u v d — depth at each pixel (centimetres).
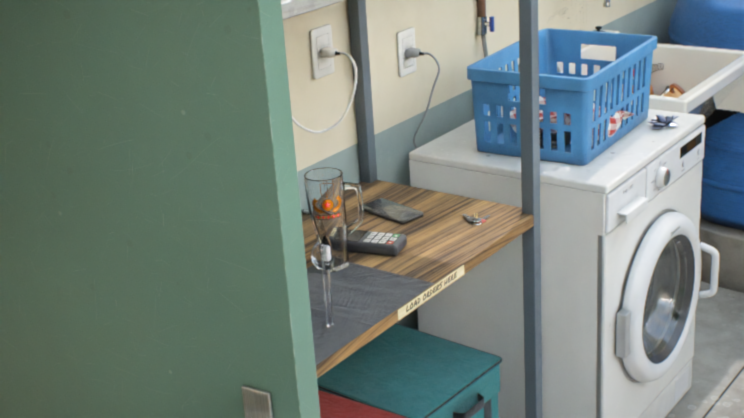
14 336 157.4
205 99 122.9
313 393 134.2
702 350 350.8
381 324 210.4
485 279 283.9
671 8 427.8
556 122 282.8
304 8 177.0
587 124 263.0
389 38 282.3
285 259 125.1
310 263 236.5
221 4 117.1
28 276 150.9
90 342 148.8
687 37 380.5
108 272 141.8
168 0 120.8
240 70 118.9
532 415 273.6
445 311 295.7
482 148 280.7
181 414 144.0
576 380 277.3
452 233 246.7
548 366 281.1
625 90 280.0
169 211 132.1
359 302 217.5
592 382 274.6
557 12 353.2
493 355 269.3
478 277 285.1
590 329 269.7
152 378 144.6
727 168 378.6
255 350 132.6
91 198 138.6
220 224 128.4
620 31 393.9
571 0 359.6
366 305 216.0
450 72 308.3
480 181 274.6
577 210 260.6
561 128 266.1
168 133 127.7
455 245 240.4
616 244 264.4
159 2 121.5
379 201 265.3
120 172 134.2
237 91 120.1
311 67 259.3
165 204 132.0
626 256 270.6
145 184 132.7
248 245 127.2
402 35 285.3
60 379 155.2
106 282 142.7
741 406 319.8
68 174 139.3
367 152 277.2
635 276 271.4
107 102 131.2
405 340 279.2
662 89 372.3
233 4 116.3
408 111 294.8
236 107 121.0
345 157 275.8
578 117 262.4
